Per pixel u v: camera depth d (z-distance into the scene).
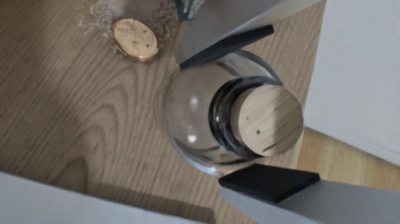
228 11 0.070
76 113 0.247
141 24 0.281
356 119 1.093
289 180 0.085
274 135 0.082
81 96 0.254
